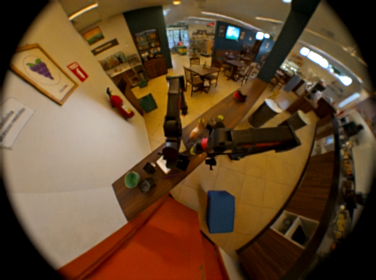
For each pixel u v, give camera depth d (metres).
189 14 2.381
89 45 1.142
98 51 1.456
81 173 0.277
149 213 0.557
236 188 1.214
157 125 1.949
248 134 0.191
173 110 0.280
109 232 0.203
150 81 3.179
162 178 0.484
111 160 0.572
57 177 0.144
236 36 2.536
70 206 0.137
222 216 0.807
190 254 0.315
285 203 0.876
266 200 1.018
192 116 2.037
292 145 0.137
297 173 1.121
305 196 0.625
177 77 0.292
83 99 0.426
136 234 0.323
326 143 0.909
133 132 1.225
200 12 2.078
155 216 0.603
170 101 0.285
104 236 0.168
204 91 2.510
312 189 0.592
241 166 1.397
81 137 0.357
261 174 1.274
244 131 0.199
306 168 1.051
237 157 0.392
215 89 2.611
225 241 0.769
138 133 1.402
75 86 0.337
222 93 2.491
